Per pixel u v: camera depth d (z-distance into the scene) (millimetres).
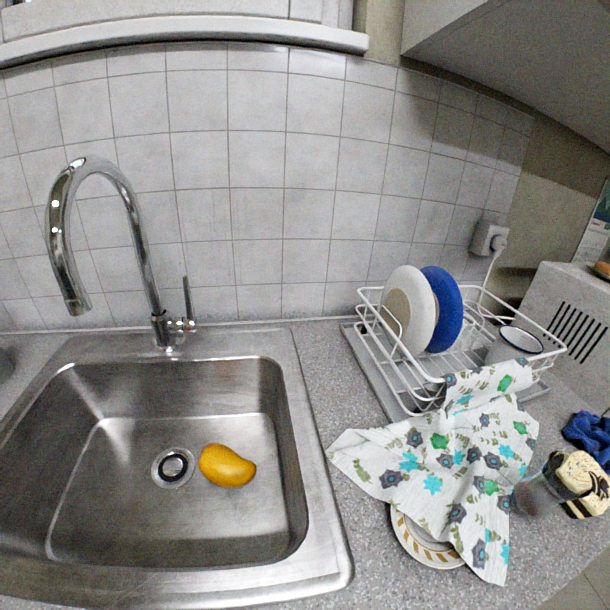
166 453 438
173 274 478
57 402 373
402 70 341
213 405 517
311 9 302
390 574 184
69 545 262
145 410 494
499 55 254
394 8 287
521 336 403
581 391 405
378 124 390
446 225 522
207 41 279
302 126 377
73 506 315
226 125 356
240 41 288
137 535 302
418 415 333
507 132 418
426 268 437
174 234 437
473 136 418
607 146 429
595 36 142
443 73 354
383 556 200
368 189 454
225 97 332
